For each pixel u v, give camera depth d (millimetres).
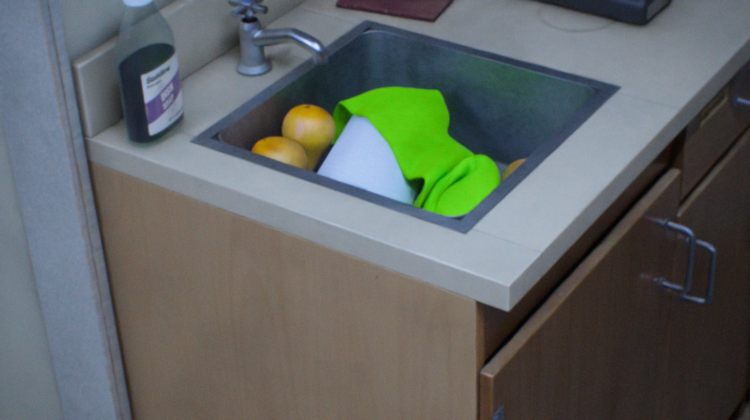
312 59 1936
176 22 1861
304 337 1740
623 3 1968
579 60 1907
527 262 1539
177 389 1947
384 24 2014
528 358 1661
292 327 1743
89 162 1814
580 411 1859
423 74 1988
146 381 1980
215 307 1811
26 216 1893
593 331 1815
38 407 2141
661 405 2153
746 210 2229
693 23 1982
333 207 1641
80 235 1845
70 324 1959
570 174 1679
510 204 1632
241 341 1815
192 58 1909
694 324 2170
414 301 1600
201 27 1906
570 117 1882
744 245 2275
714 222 2109
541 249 1558
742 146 2118
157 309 1884
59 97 1736
